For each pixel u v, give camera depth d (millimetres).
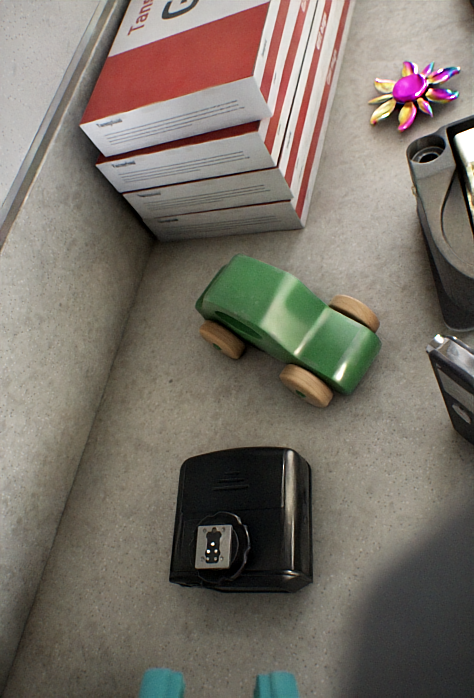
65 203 392
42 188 374
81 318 405
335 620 286
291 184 383
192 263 449
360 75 464
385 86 431
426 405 316
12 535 353
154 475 373
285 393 358
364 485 310
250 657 295
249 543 277
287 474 296
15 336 355
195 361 402
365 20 494
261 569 279
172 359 412
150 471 376
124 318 447
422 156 313
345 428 330
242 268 338
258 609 305
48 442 379
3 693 348
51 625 355
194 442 371
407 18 471
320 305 328
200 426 375
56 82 384
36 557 370
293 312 322
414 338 337
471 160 269
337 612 287
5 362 348
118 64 392
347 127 443
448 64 427
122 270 445
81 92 405
